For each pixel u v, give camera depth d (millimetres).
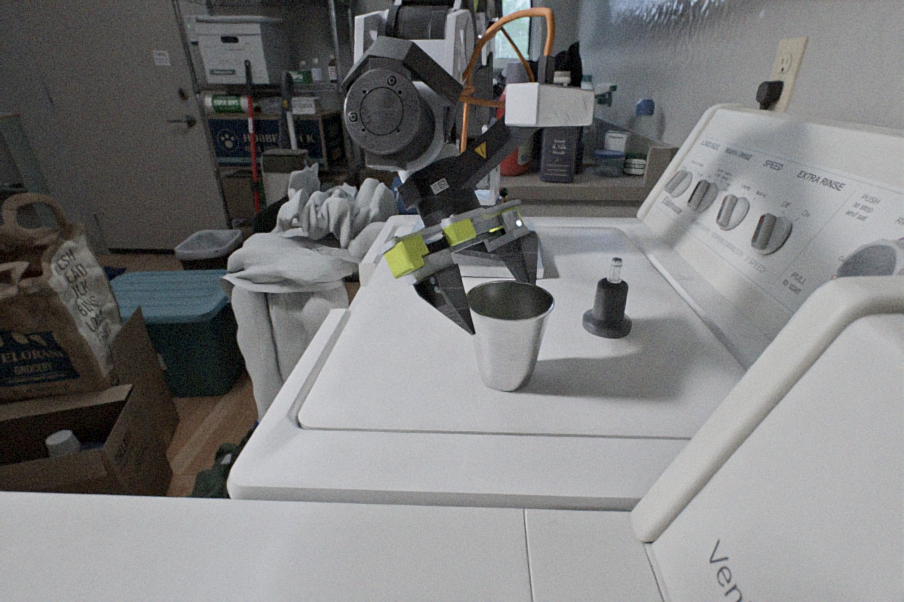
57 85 2738
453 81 333
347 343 486
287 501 303
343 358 461
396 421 380
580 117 332
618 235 809
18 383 1230
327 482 325
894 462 167
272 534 281
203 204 3050
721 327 521
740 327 521
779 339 227
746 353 473
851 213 466
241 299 907
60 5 2545
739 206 624
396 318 535
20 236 1267
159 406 1552
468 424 378
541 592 250
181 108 2774
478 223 403
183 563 265
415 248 344
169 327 1652
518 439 362
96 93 2751
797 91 732
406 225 859
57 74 2710
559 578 257
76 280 1245
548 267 675
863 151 483
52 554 269
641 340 492
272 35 2338
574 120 326
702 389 417
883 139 466
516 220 430
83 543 276
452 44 337
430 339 493
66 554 269
